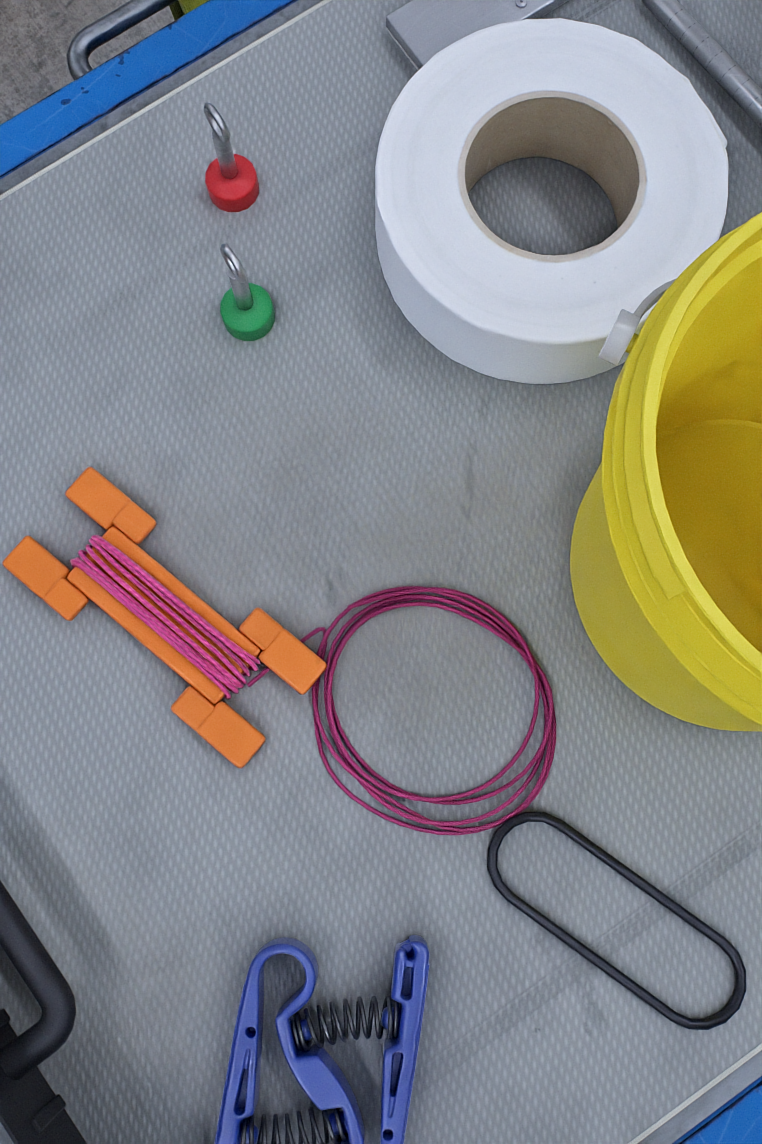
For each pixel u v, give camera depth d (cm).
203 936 49.2
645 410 32.5
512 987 48.8
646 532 33.3
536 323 48.6
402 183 49.7
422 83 50.6
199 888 49.5
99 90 57.0
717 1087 48.4
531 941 49.1
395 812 49.7
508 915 49.3
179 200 55.3
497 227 55.1
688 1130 48.1
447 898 49.5
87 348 53.9
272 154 55.8
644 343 34.5
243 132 56.0
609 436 36.3
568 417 53.4
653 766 50.5
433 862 49.7
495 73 50.7
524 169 55.7
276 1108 47.9
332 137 55.9
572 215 55.2
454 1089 48.0
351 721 50.8
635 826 50.0
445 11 55.9
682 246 49.1
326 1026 46.7
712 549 51.9
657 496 32.1
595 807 50.2
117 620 50.7
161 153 55.8
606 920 49.3
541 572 52.1
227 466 52.9
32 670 51.2
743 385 48.9
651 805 50.2
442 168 49.9
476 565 52.1
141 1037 48.4
